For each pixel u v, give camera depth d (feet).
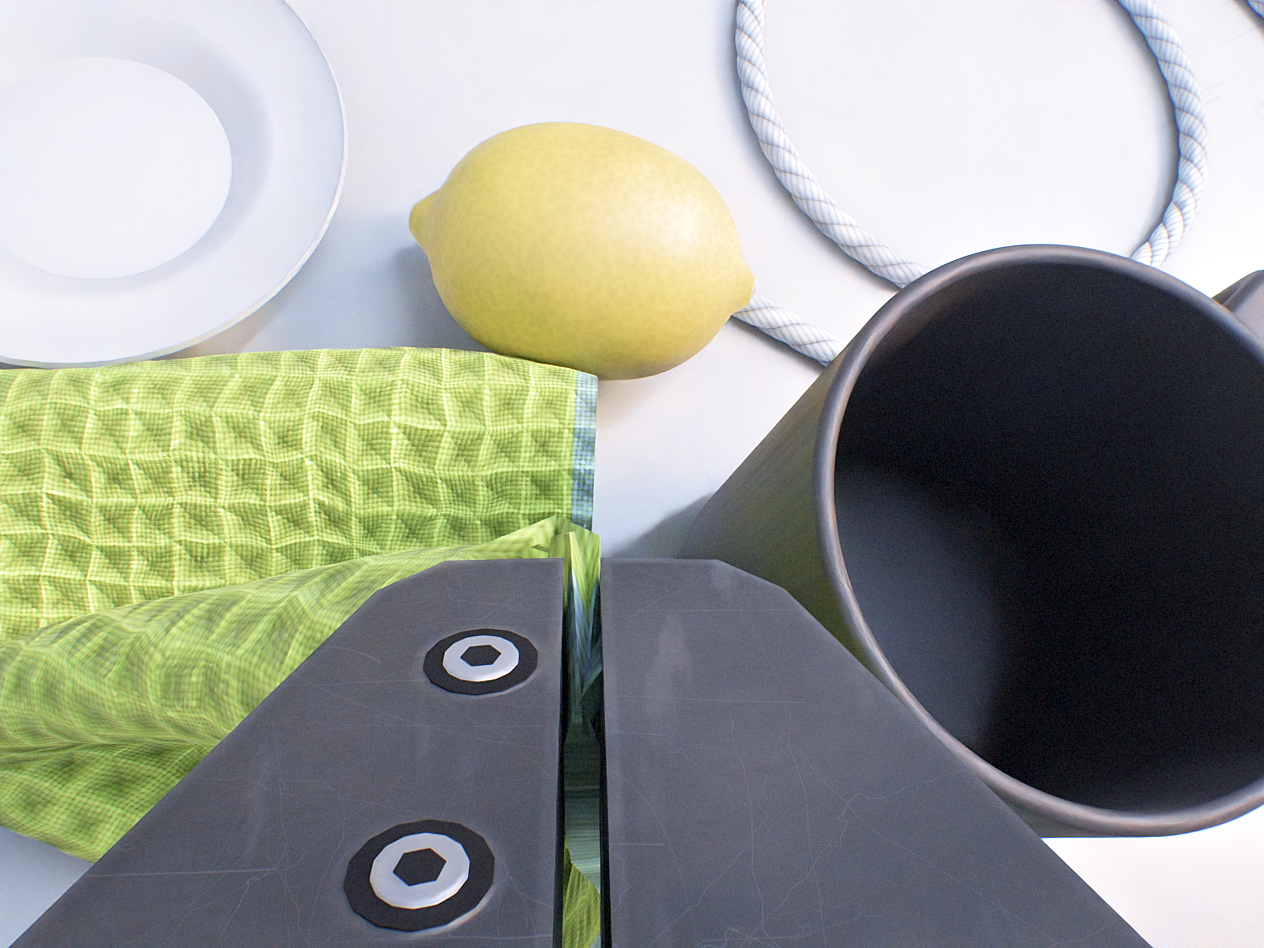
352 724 0.249
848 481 0.848
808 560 0.506
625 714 0.253
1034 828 0.506
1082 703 0.734
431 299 0.875
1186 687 0.634
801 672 0.269
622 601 0.297
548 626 0.285
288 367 0.744
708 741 0.245
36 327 0.759
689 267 0.738
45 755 0.576
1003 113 1.033
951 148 1.010
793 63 1.006
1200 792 0.520
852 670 0.271
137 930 0.196
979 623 0.838
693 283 0.742
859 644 0.482
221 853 0.213
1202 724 0.596
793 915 0.201
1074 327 0.622
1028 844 0.219
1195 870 0.851
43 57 0.852
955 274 0.546
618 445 0.867
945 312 0.599
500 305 0.747
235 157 0.859
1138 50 1.086
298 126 0.841
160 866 0.210
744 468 0.668
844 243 0.941
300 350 0.761
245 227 0.816
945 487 0.841
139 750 0.610
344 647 0.276
